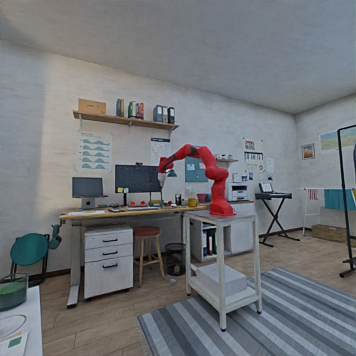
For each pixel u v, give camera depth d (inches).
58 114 81.60
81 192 75.67
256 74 100.81
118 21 67.55
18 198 73.33
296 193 150.72
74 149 83.31
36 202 75.73
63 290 65.62
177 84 109.50
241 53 84.69
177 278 73.12
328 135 135.64
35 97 78.40
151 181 84.85
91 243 58.86
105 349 41.37
